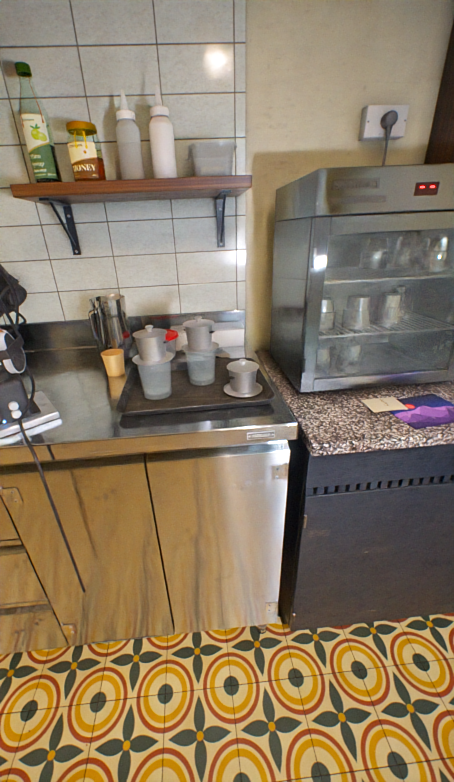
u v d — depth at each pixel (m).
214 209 0.998
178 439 0.635
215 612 0.953
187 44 0.828
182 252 1.045
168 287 1.089
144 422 0.670
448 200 0.674
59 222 0.980
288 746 0.856
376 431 0.706
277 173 0.976
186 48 0.831
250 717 0.910
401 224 0.688
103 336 0.972
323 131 0.939
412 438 0.684
